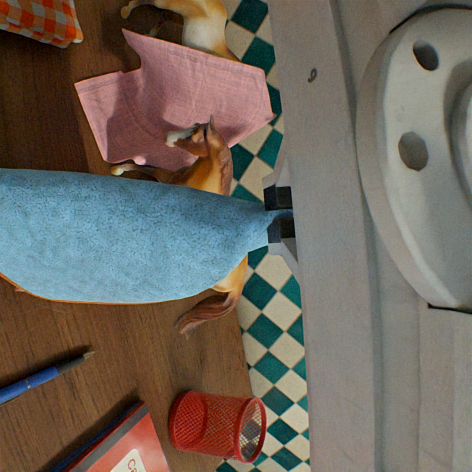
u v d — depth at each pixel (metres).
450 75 0.060
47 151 0.332
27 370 0.291
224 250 0.166
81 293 0.214
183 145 0.321
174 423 0.441
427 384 0.065
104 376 0.368
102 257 0.182
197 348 0.522
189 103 0.422
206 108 0.423
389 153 0.055
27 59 0.313
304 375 0.620
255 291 0.625
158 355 0.447
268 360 0.644
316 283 0.106
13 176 0.180
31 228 0.178
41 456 0.287
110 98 0.408
